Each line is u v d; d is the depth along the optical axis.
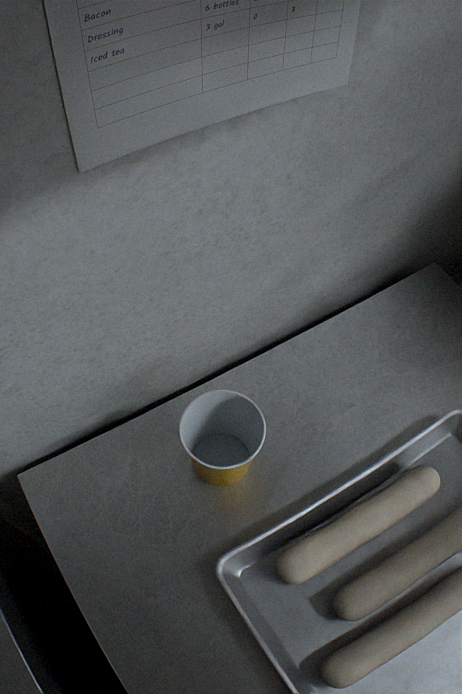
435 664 0.442
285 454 0.577
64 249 0.382
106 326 0.481
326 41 0.344
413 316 0.669
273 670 0.452
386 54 0.385
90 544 0.524
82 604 0.489
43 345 0.454
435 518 0.530
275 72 0.347
